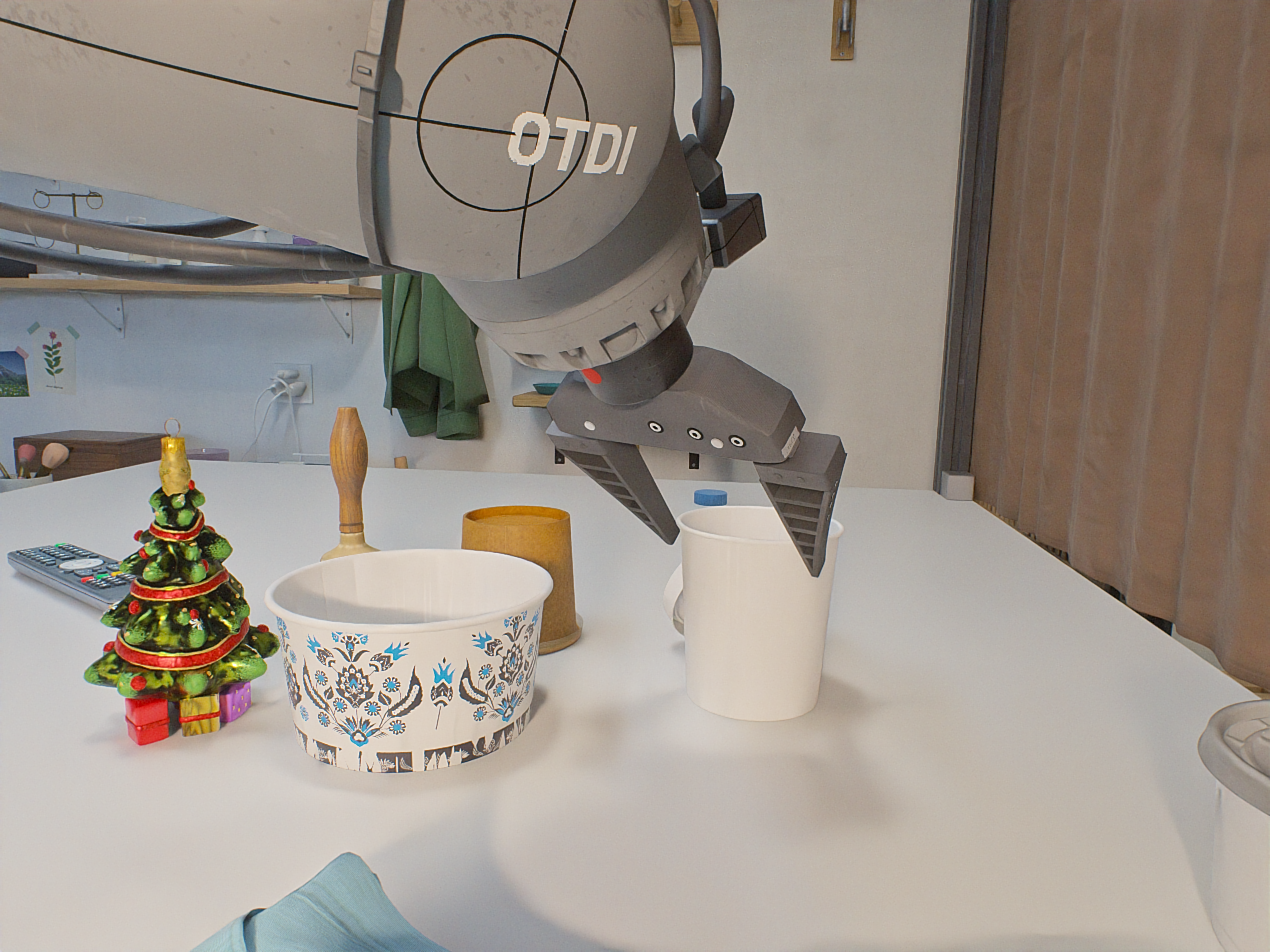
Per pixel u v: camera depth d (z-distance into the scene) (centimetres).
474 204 22.2
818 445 38.3
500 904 32.4
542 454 189.3
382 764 41.7
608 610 67.7
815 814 39.2
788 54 171.5
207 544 45.4
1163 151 72.2
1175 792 41.9
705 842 36.8
